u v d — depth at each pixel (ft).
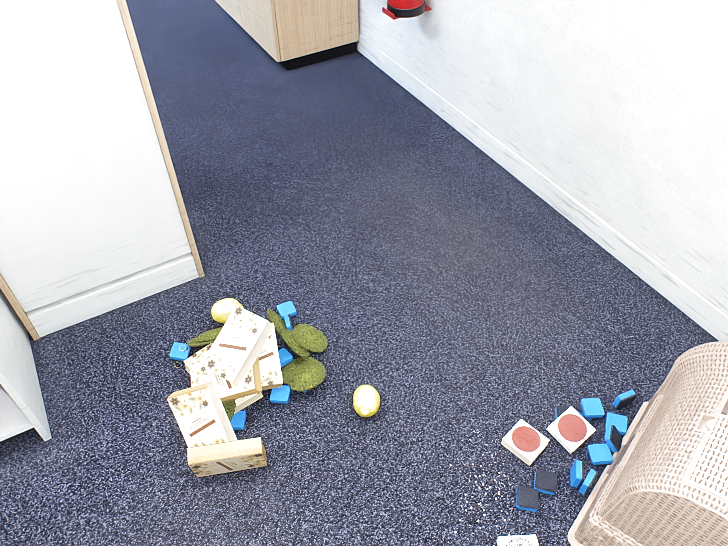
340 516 4.770
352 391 5.572
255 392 5.062
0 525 4.770
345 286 6.494
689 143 5.429
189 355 5.893
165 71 9.920
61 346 5.999
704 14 4.886
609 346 5.875
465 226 7.131
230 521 4.759
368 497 4.873
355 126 8.671
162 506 4.852
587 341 5.922
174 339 6.034
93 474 5.053
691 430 3.974
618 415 5.268
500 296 6.353
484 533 4.658
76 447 5.229
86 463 5.123
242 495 4.904
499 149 7.847
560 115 6.710
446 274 6.590
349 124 8.710
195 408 4.929
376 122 8.734
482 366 5.739
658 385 5.557
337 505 4.832
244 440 4.839
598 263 6.665
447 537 4.642
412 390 5.568
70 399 5.568
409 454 5.126
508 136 7.642
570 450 5.075
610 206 6.547
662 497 3.777
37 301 5.834
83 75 4.757
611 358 5.776
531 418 5.344
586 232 6.978
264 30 9.620
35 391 5.407
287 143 8.403
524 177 7.606
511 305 6.264
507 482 4.939
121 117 5.117
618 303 6.256
